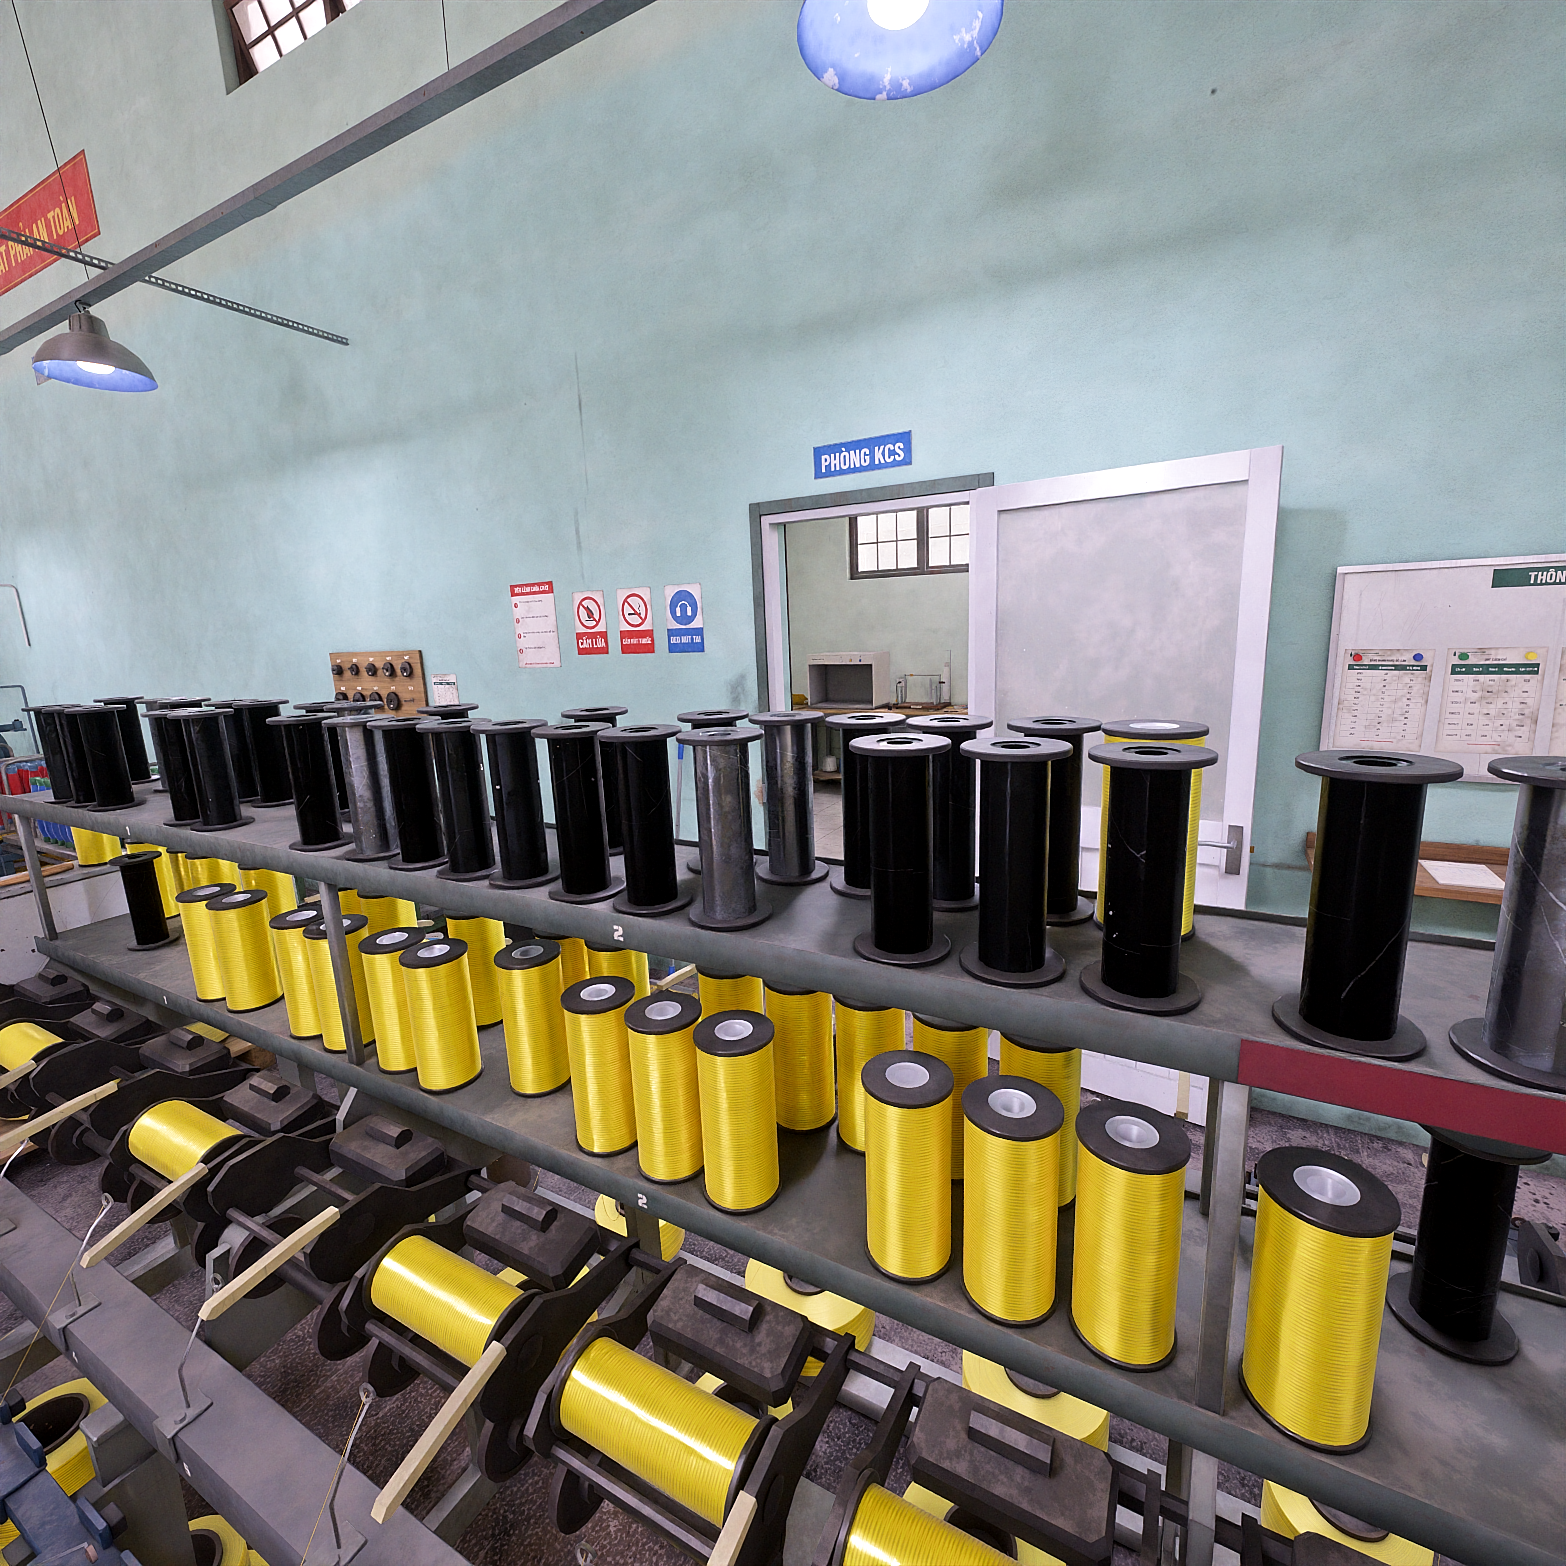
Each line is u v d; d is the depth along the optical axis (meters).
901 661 7.540
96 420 5.558
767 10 2.714
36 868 1.524
